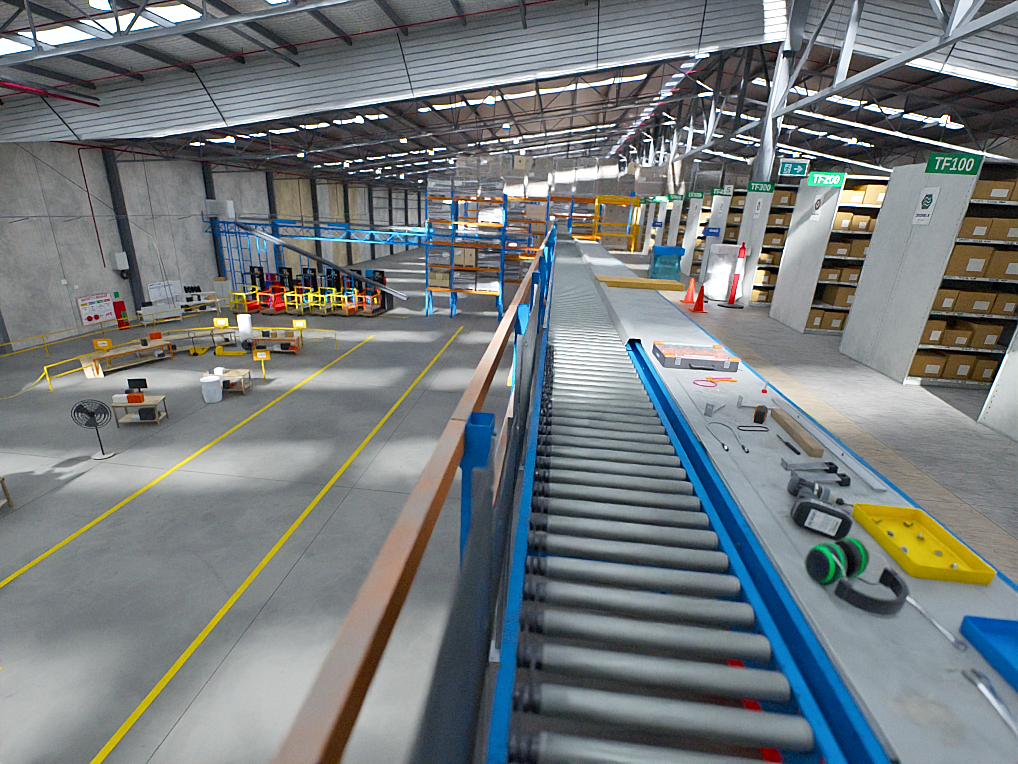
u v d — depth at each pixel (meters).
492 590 1.008
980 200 4.524
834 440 1.884
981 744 0.784
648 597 1.056
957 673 0.909
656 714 0.813
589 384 2.400
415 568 0.869
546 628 0.982
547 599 1.062
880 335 5.570
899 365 5.231
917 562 1.203
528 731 1.521
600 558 1.216
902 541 1.281
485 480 0.715
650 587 1.127
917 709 0.835
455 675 0.540
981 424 4.177
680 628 0.981
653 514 1.361
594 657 0.907
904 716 0.823
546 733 0.774
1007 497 3.039
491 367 1.807
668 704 0.826
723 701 1.650
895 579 1.069
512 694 0.849
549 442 1.781
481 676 0.918
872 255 5.828
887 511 1.374
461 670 0.593
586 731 1.530
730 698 1.662
